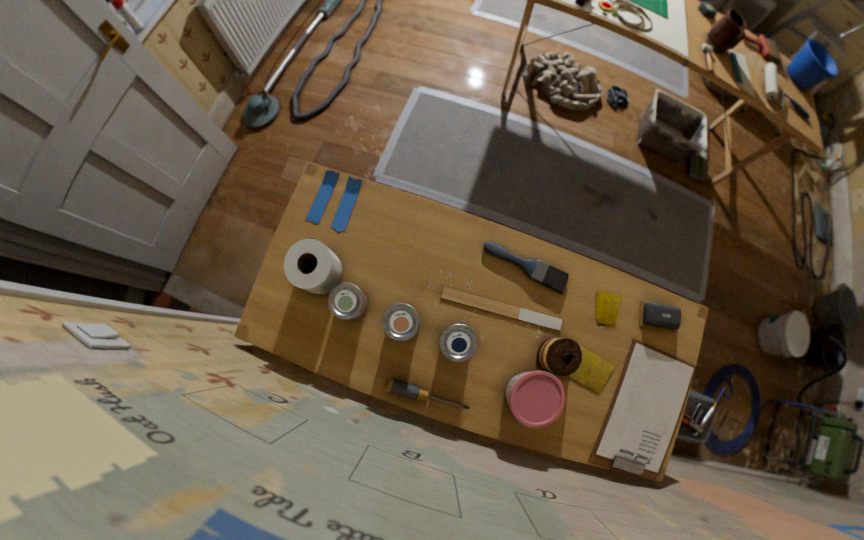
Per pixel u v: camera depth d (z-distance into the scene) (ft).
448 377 2.595
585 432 2.506
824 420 3.924
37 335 0.988
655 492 2.315
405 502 1.241
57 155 2.691
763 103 3.507
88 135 2.997
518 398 2.276
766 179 5.916
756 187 5.873
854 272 4.921
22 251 2.674
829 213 5.800
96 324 1.380
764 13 5.249
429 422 2.770
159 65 3.518
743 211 5.764
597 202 5.742
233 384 1.785
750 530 1.593
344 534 0.885
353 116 6.059
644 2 3.767
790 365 5.171
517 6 6.621
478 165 5.858
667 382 2.548
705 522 1.703
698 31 3.715
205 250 5.622
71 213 3.189
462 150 5.908
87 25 2.315
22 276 2.937
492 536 1.146
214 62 5.118
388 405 2.867
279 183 5.830
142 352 1.528
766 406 5.042
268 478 1.029
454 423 2.533
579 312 2.677
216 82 5.402
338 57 6.336
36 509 0.386
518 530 1.247
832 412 3.888
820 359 4.423
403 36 6.427
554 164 5.865
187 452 0.933
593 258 5.575
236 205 5.765
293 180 5.836
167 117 4.128
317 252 2.425
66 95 2.516
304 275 2.396
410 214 2.820
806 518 1.965
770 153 6.050
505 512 1.407
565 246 5.610
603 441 2.469
